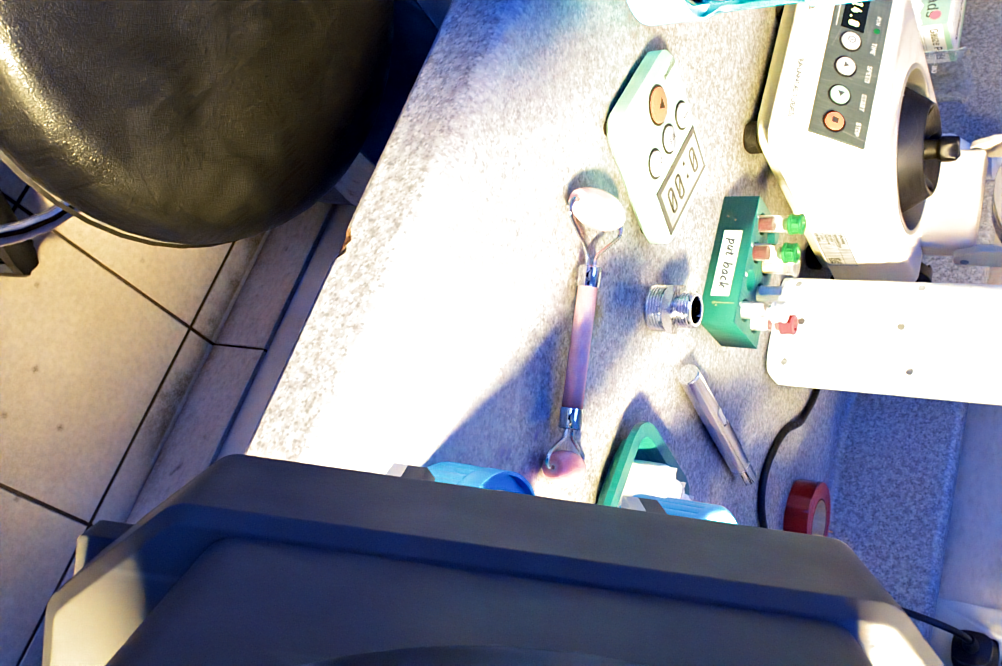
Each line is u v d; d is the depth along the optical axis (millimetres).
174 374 1380
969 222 739
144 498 1332
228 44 655
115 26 584
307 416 354
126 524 142
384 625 101
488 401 424
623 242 520
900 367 665
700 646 107
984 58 1036
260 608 101
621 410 531
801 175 643
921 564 814
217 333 1438
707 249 616
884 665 119
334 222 1456
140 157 609
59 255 1226
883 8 645
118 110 593
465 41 424
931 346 658
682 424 600
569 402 463
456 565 118
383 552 119
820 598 119
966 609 797
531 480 458
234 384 1363
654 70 503
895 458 868
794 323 615
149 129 611
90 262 1262
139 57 599
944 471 843
